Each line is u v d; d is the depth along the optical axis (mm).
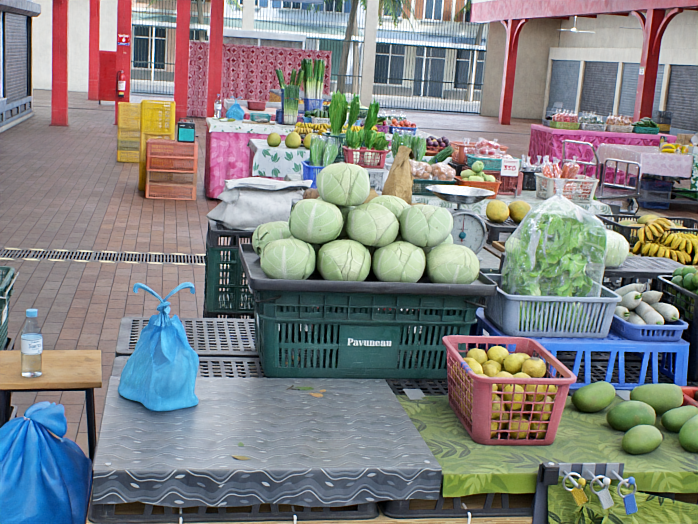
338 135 7181
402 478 2047
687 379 2843
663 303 2822
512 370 2400
